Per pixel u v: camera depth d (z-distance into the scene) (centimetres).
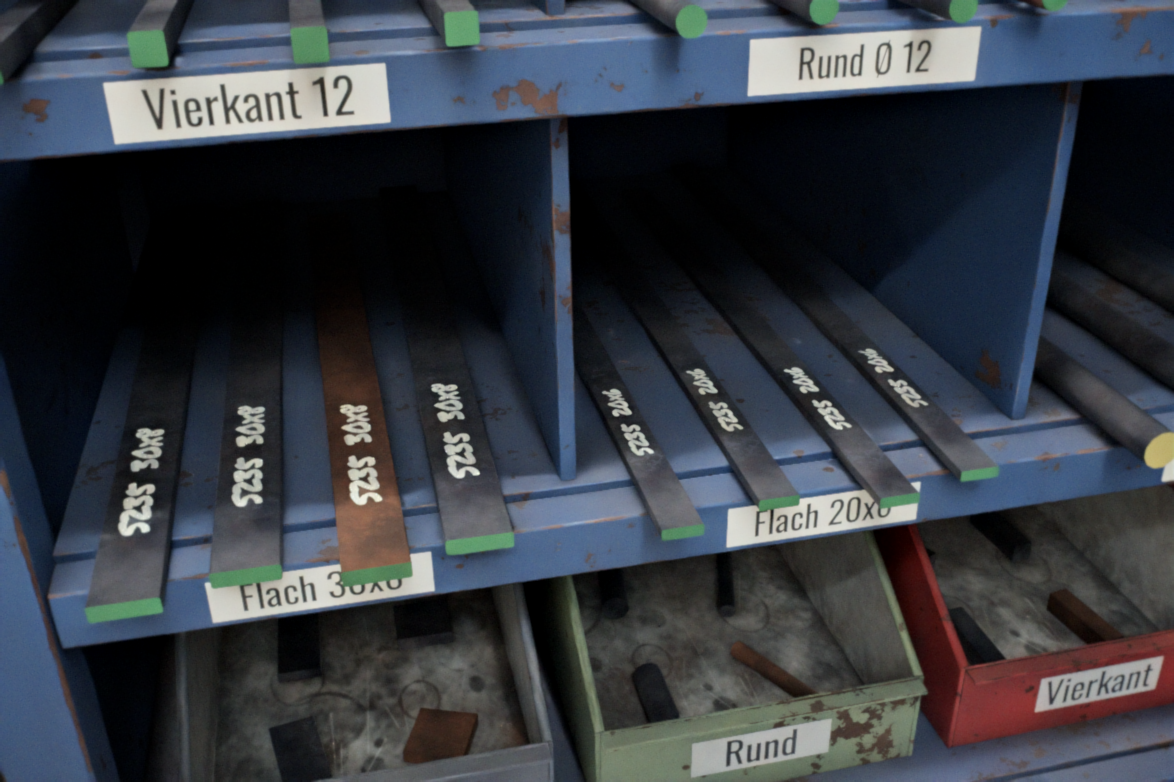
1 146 42.2
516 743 77.5
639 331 73.0
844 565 83.1
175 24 43.9
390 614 89.6
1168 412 63.9
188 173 92.6
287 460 60.0
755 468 57.5
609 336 72.4
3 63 38.9
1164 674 78.5
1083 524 94.5
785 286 77.6
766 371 67.9
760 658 82.8
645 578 93.1
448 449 59.0
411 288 77.5
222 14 49.2
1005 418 62.6
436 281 78.5
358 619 89.1
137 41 40.1
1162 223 87.8
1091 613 85.7
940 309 68.5
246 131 43.9
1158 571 85.9
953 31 48.2
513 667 82.5
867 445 59.2
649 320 72.9
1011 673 73.5
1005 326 61.9
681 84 46.8
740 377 67.3
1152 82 86.9
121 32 46.2
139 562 51.0
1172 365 64.4
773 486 56.0
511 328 68.8
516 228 62.2
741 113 97.4
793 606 89.7
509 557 55.4
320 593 53.9
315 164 94.5
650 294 76.5
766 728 72.3
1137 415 58.7
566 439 56.8
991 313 63.1
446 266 83.0
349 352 69.1
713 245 85.7
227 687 82.6
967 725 76.3
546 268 54.5
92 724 56.3
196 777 69.3
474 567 55.2
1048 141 56.1
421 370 66.9
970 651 83.3
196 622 53.2
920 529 98.4
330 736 78.3
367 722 79.4
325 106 44.1
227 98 43.2
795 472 59.0
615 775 71.3
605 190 97.2
